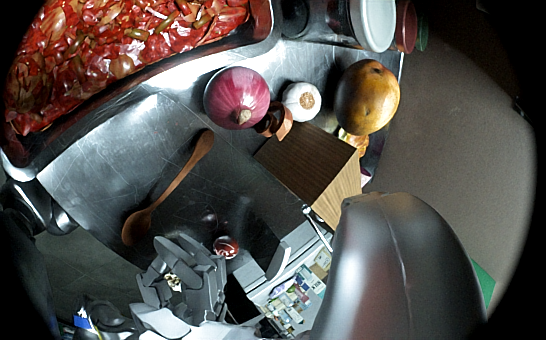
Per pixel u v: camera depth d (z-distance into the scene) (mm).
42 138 85
